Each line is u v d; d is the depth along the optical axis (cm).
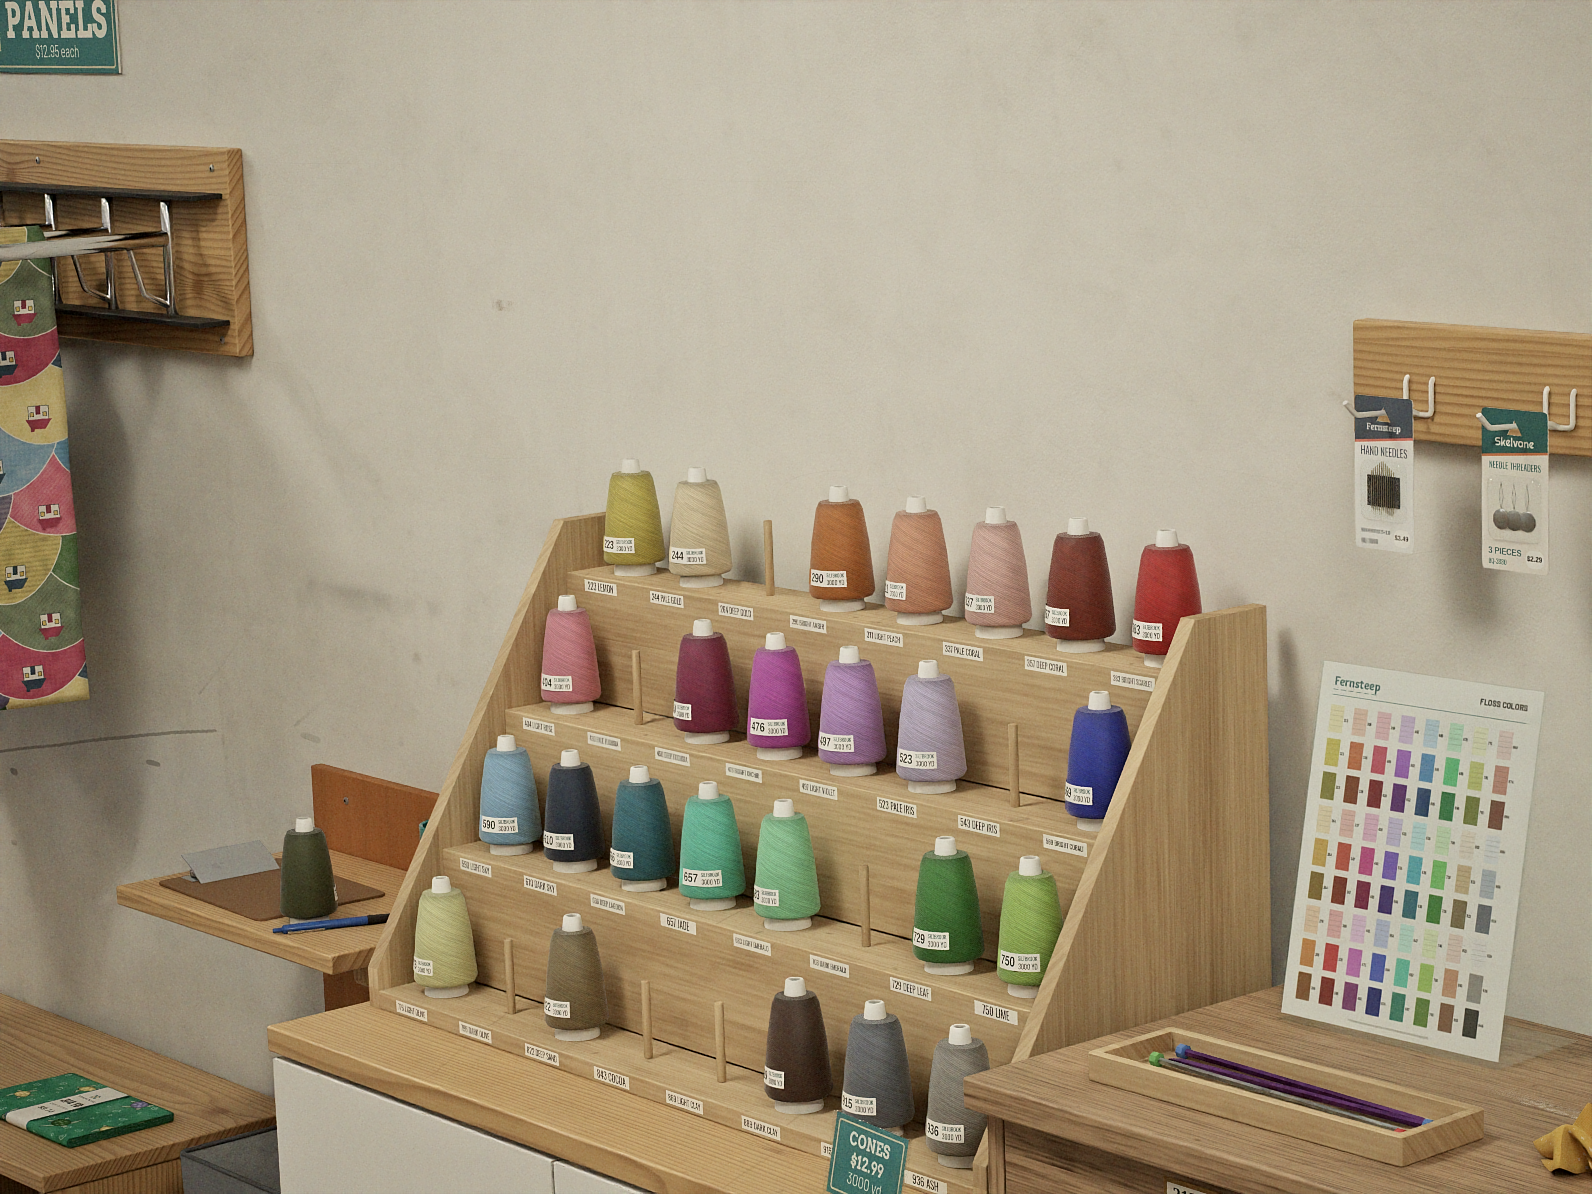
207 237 427.0
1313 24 300.7
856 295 347.1
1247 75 306.8
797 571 359.0
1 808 488.4
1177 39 312.1
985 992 308.0
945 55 333.6
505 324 389.5
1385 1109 270.6
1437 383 293.4
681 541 357.1
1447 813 286.7
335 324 413.6
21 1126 433.8
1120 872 302.6
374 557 414.0
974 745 327.2
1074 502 328.9
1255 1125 271.2
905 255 341.2
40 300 431.3
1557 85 283.2
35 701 436.9
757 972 328.5
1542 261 286.5
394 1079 340.8
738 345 361.1
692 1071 331.3
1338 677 294.9
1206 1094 274.4
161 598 450.1
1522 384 287.0
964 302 336.1
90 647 464.8
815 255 350.7
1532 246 287.0
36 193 455.2
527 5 379.2
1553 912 294.4
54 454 434.4
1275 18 303.6
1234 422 313.1
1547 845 293.9
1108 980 303.0
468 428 397.0
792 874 327.7
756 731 339.1
